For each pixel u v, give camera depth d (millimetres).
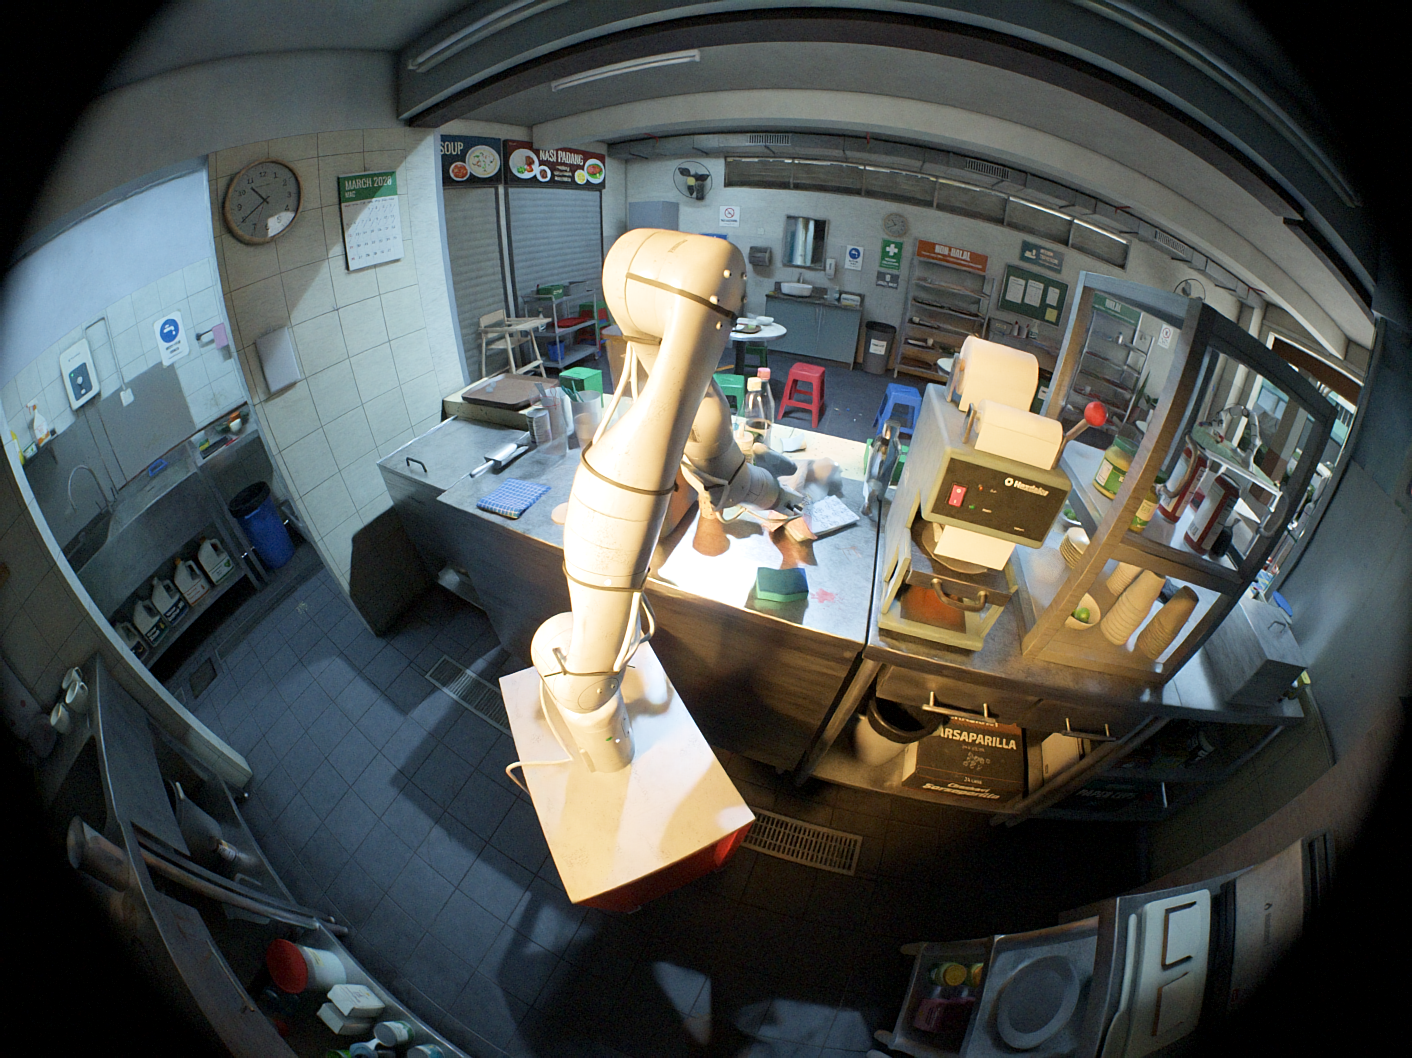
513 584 1124
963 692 704
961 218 3757
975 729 1088
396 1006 382
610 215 4945
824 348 4911
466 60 766
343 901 659
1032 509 515
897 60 1503
